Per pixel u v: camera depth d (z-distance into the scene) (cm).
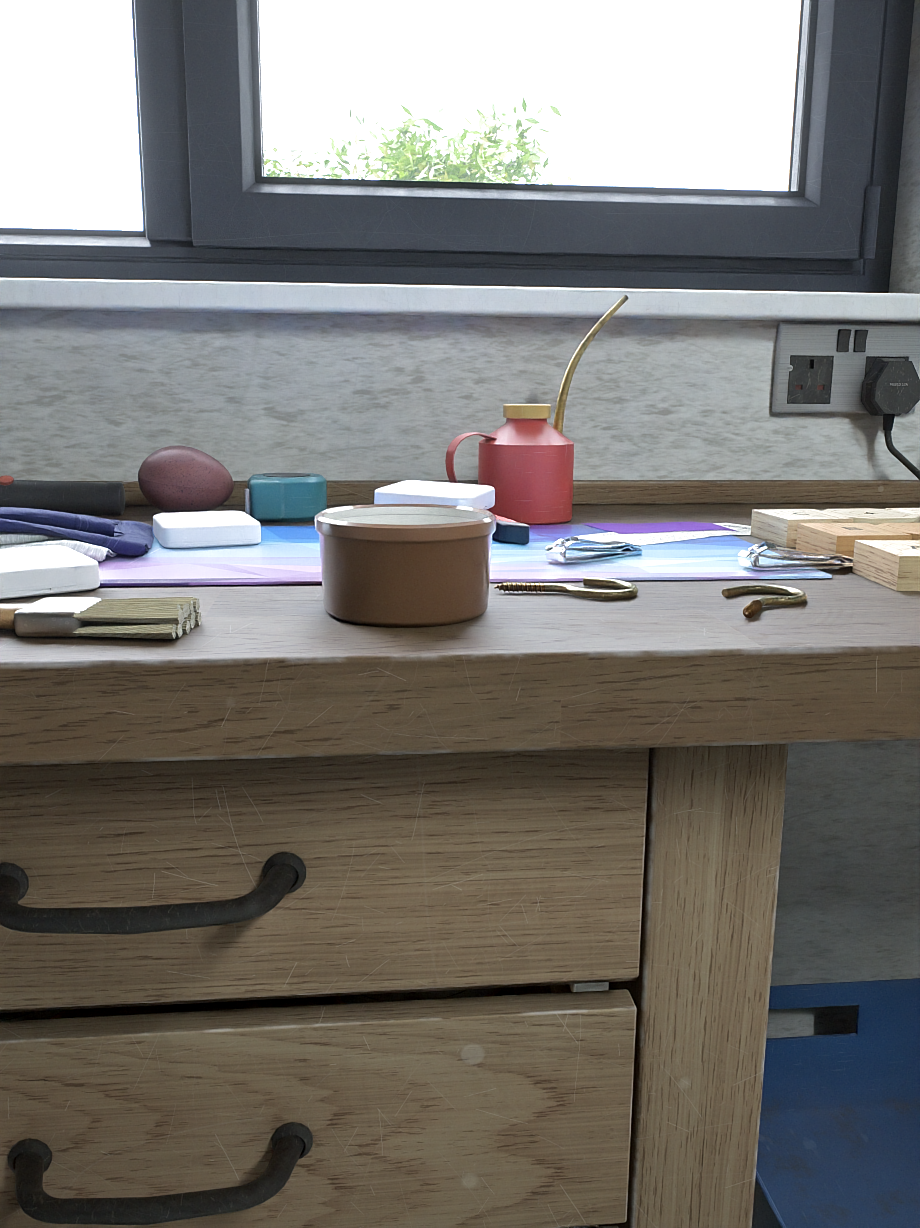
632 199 106.6
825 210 108.4
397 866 50.8
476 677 45.0
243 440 99.4
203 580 59.7
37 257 103.9
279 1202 54.0
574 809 51.1
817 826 114.1
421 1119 53.8
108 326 96.1
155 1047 51.5
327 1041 52.4
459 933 51.9
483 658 44.9
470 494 76.9
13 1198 52.4
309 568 63.8
